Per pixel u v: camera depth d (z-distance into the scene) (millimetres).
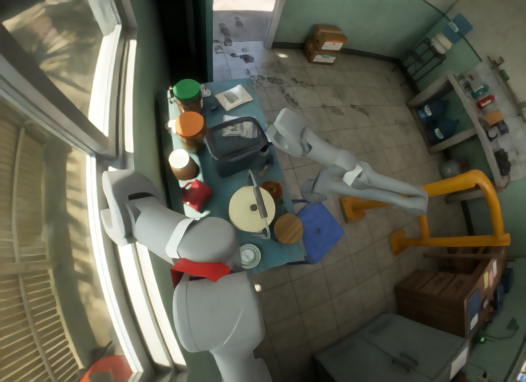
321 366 1108
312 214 1125
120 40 465
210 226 201
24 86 136
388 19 1665
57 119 219
